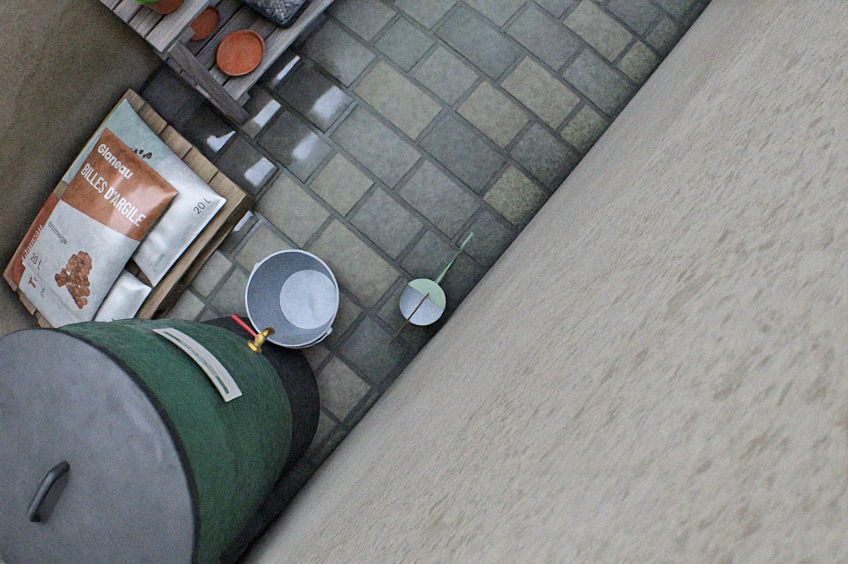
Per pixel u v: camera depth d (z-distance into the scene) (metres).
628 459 0.170
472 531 0.239
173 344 1.158
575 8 2.064
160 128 1.919
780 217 0.190
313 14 1.896
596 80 2.053
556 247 0.761
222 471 1.036
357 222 2.038
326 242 2.036
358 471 0.815
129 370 0.898
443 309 1.878
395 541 0.335
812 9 0.336
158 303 1.902
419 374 1.218
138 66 1.926
